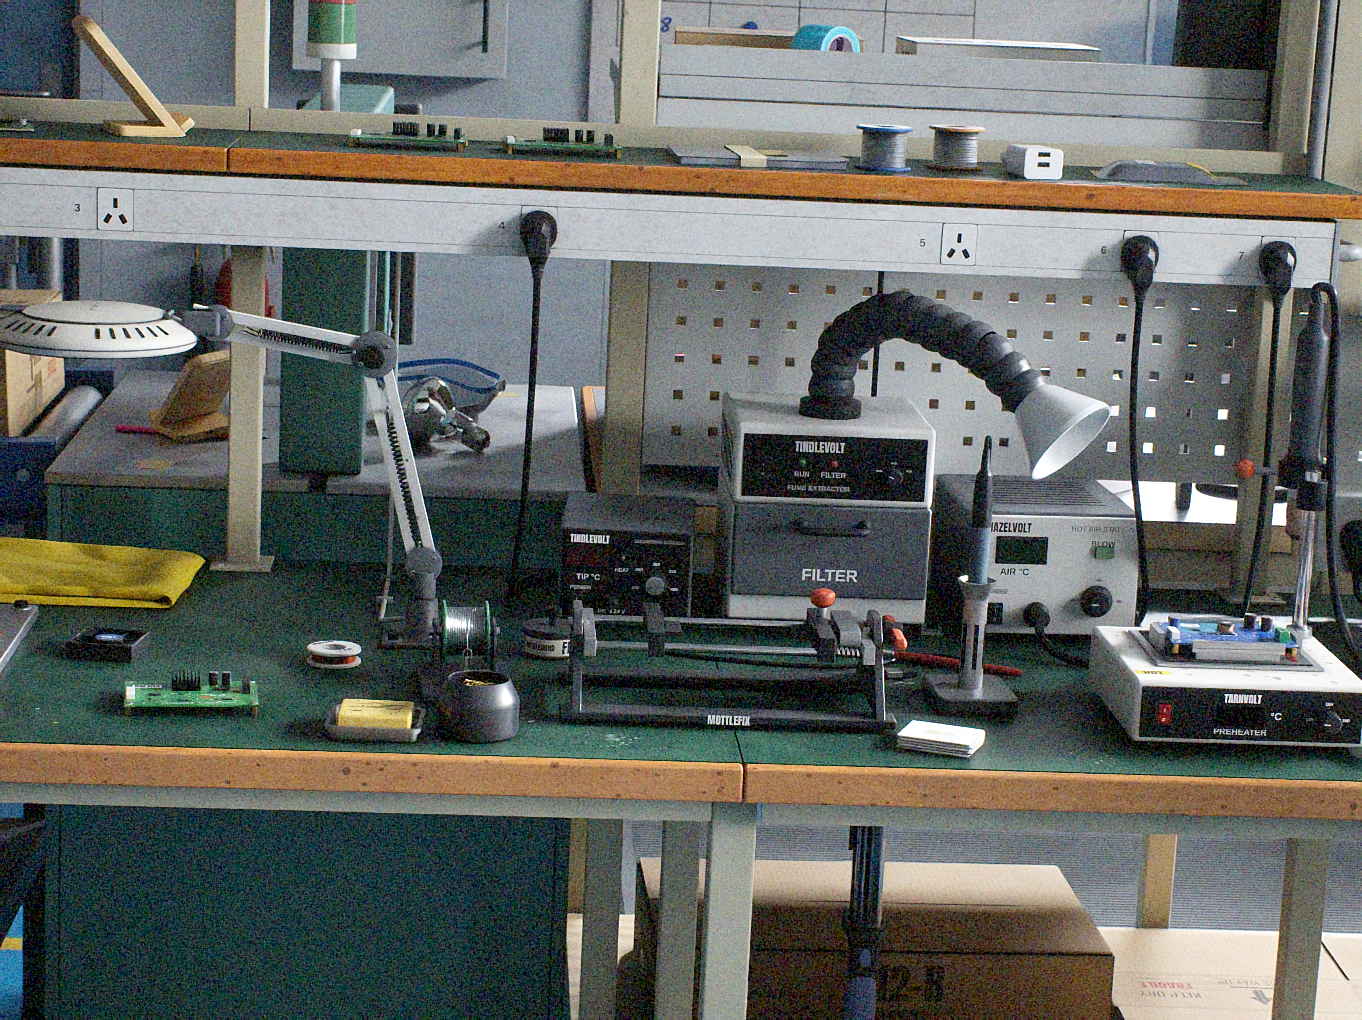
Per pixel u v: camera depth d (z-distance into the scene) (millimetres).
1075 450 2632
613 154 2754
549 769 2298
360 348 2596
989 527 2494
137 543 3013
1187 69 2924
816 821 2372
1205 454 3010
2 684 2446
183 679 2429
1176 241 2685
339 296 3013
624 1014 3411
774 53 2896
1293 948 3121
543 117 6113
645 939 3433
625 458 2970
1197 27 3142
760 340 2959
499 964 3130
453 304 6183
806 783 2313
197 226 2630
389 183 2634
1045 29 6123
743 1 6074
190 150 2613
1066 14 6119
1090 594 2746
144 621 2680
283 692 2462
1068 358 2981
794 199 2669
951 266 2678
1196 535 3021
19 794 2329
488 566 2971
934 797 2322
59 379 3491
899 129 2706
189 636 2633
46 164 2611
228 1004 3121
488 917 3118
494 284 6179
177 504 3007
